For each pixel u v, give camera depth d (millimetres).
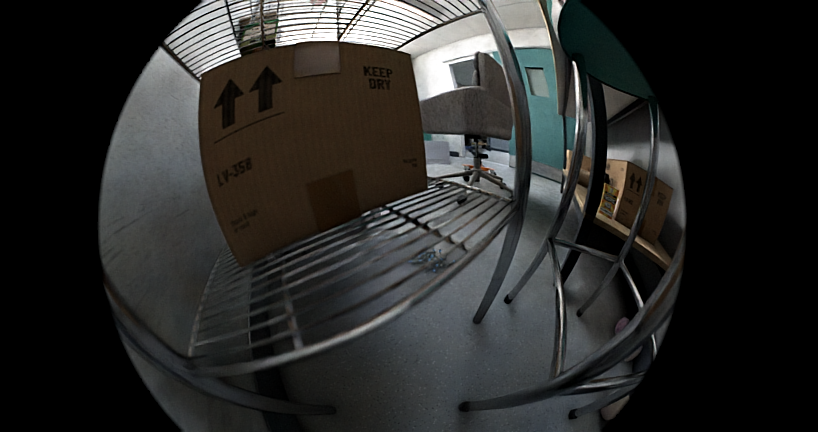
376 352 285
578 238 205
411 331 329
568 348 113
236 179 88
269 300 411
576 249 152
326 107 116
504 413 75
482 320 311
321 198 149
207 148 55
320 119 119
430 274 488
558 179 1271
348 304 418
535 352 168
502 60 78
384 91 140
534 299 299
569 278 285
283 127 101
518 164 147
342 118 131
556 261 145
